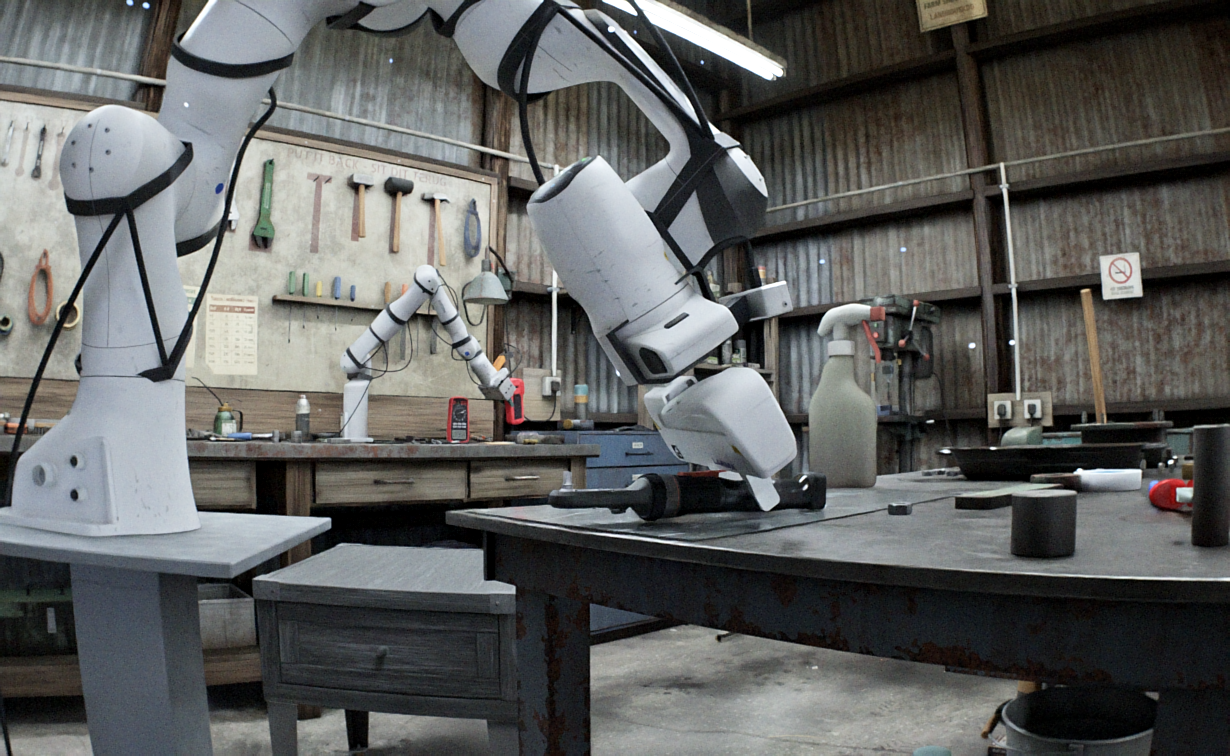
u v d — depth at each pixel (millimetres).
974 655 407
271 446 2296
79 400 653
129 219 615
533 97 799
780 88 4944
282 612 1565
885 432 4335
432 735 2297
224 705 2361
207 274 707
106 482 625
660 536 564
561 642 710
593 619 3442
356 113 3461
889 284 4363
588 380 4345
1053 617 376
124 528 629
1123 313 3370
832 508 742
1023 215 3789
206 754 709
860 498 844
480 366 3131
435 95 3766
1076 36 3460
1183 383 3124
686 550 533
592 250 633
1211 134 2882
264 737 2131
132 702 634
